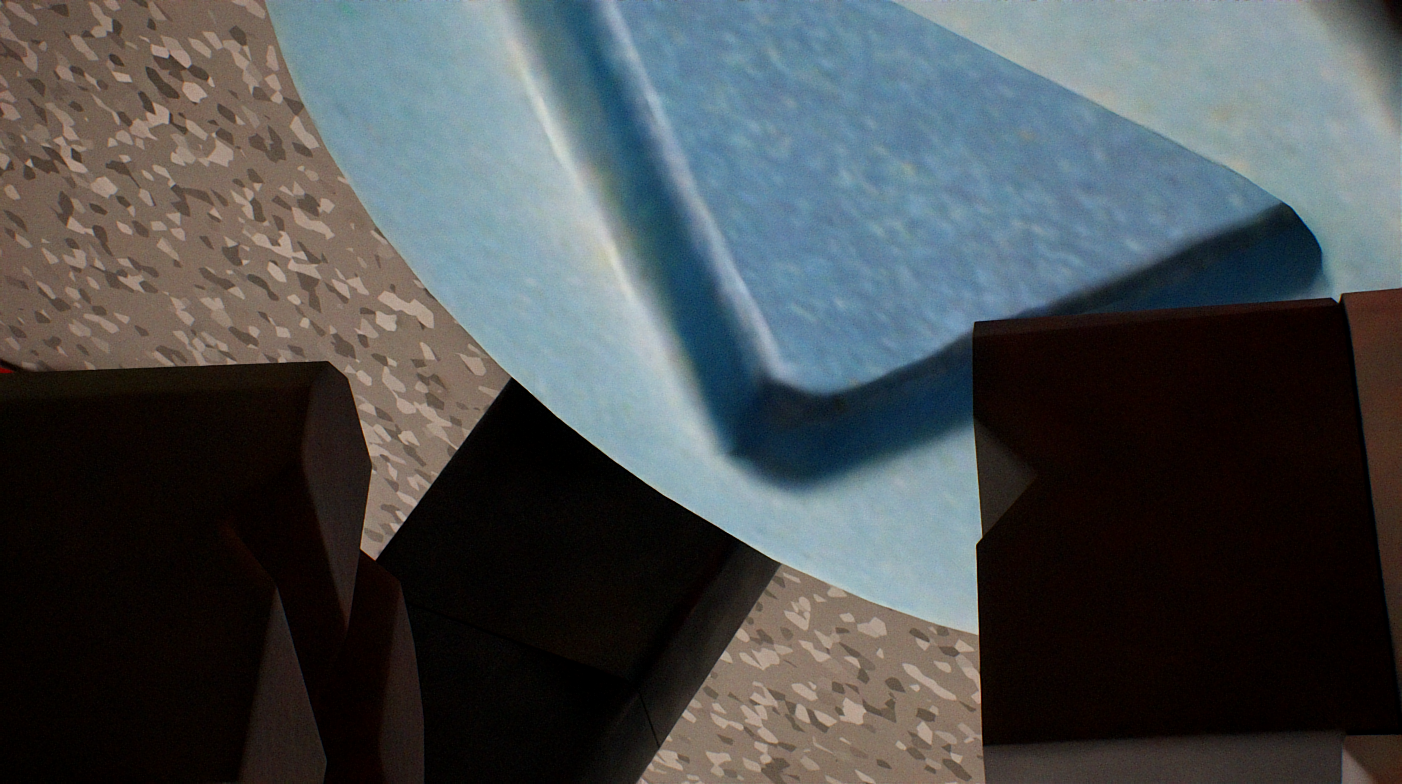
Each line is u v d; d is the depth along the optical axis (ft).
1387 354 0.291
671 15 0.792
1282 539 0.277
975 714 1.333
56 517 0.295
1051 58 0.701
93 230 1.417
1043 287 0.796
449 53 0.802
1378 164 0.676
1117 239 0.771
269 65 1.260
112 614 0.286
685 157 0.827
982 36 0.707
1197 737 0.263
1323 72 0.666
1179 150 0.740
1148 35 0.682
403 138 0.836
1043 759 0.266
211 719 0.276
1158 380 0.292
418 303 1.326
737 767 1.465
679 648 1.222
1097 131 0.749
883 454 0.840
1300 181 0.691
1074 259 0.783
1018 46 0.703
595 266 0.835
